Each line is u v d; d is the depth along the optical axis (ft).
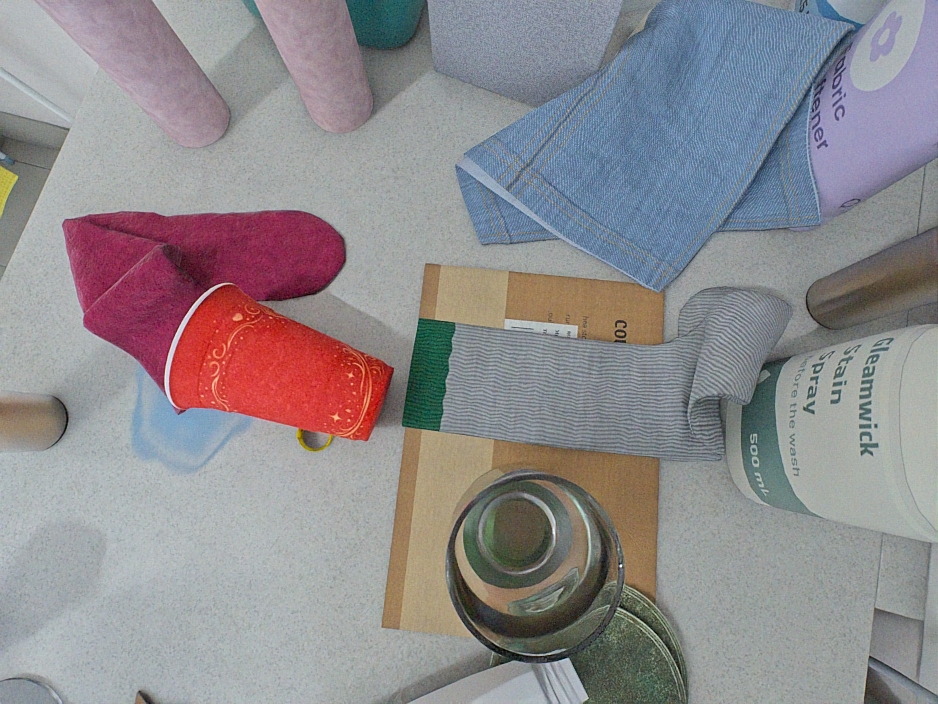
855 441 0.670
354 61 0.987
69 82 3.181
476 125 1.147
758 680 0.940
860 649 0.949
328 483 1.003
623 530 0.973
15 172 4.370
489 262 1.088
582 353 0.994
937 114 0.723
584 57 0.961
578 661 0.903
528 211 1.068
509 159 1.039
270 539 0.984
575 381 1.002
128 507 0.994
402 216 1.107
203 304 0.825
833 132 0.880
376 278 1.081
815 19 0.894
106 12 0.793
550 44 0.964
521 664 0.850
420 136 1.142
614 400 1.001
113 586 0.968
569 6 0.870
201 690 0.935
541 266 1.086
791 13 0.925
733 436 0.980
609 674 0.901
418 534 0.971
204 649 0.948
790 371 0.849
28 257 1.088
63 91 3.324
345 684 0.937
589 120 0.995
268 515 0.992
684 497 0.999
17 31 2.768
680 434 0.987
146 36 0.866
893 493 0.617
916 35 0.713
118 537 0.984
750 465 0.918
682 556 0.979
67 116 3.268
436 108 1.155
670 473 1.008
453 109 1.155
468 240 1.097
